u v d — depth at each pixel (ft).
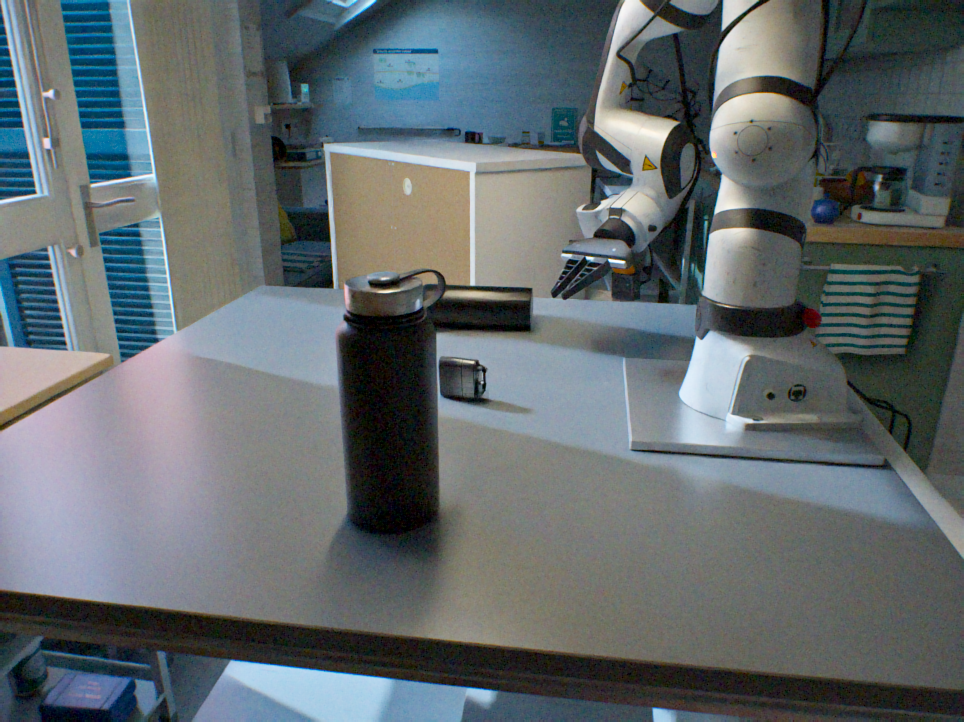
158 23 6.741
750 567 2.061
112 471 2.545
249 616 1.846
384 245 6.825
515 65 17.925
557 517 2.300
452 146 7.105
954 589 1.969
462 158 5.763
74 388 3.684
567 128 17.901
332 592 1.941
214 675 5.445
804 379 2.838
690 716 4.211
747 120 2.373
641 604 1.907
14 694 4.589
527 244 5.969
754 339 2.814
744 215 2.767
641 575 2.024
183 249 7.429
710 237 2.870
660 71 17.475
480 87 18.224
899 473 2.606
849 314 7.297
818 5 2.453
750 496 2.430
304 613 1.860
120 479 2.493
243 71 8.183
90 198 6.092
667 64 17.399
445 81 18.302
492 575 2.018
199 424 2.917
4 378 3.573
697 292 13.535
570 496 2.422
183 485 2.461
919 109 8.604
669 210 3.711
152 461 2.619
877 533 2.226
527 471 2.581
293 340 3.922
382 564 2.060
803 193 2.790
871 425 2.991
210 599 1.906
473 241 5.636
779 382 2.840
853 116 11.005
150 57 6.667
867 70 10.489
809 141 2.429
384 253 6.856
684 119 14.818
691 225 13.367
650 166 3.501
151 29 6.669
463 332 4.082
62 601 1.903
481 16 17.662
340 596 1.926
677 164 3.470
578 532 2.222
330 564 2.057
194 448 2.719
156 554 2.089
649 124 3.498
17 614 1.989
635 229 3.588
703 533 2.221
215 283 8.033
